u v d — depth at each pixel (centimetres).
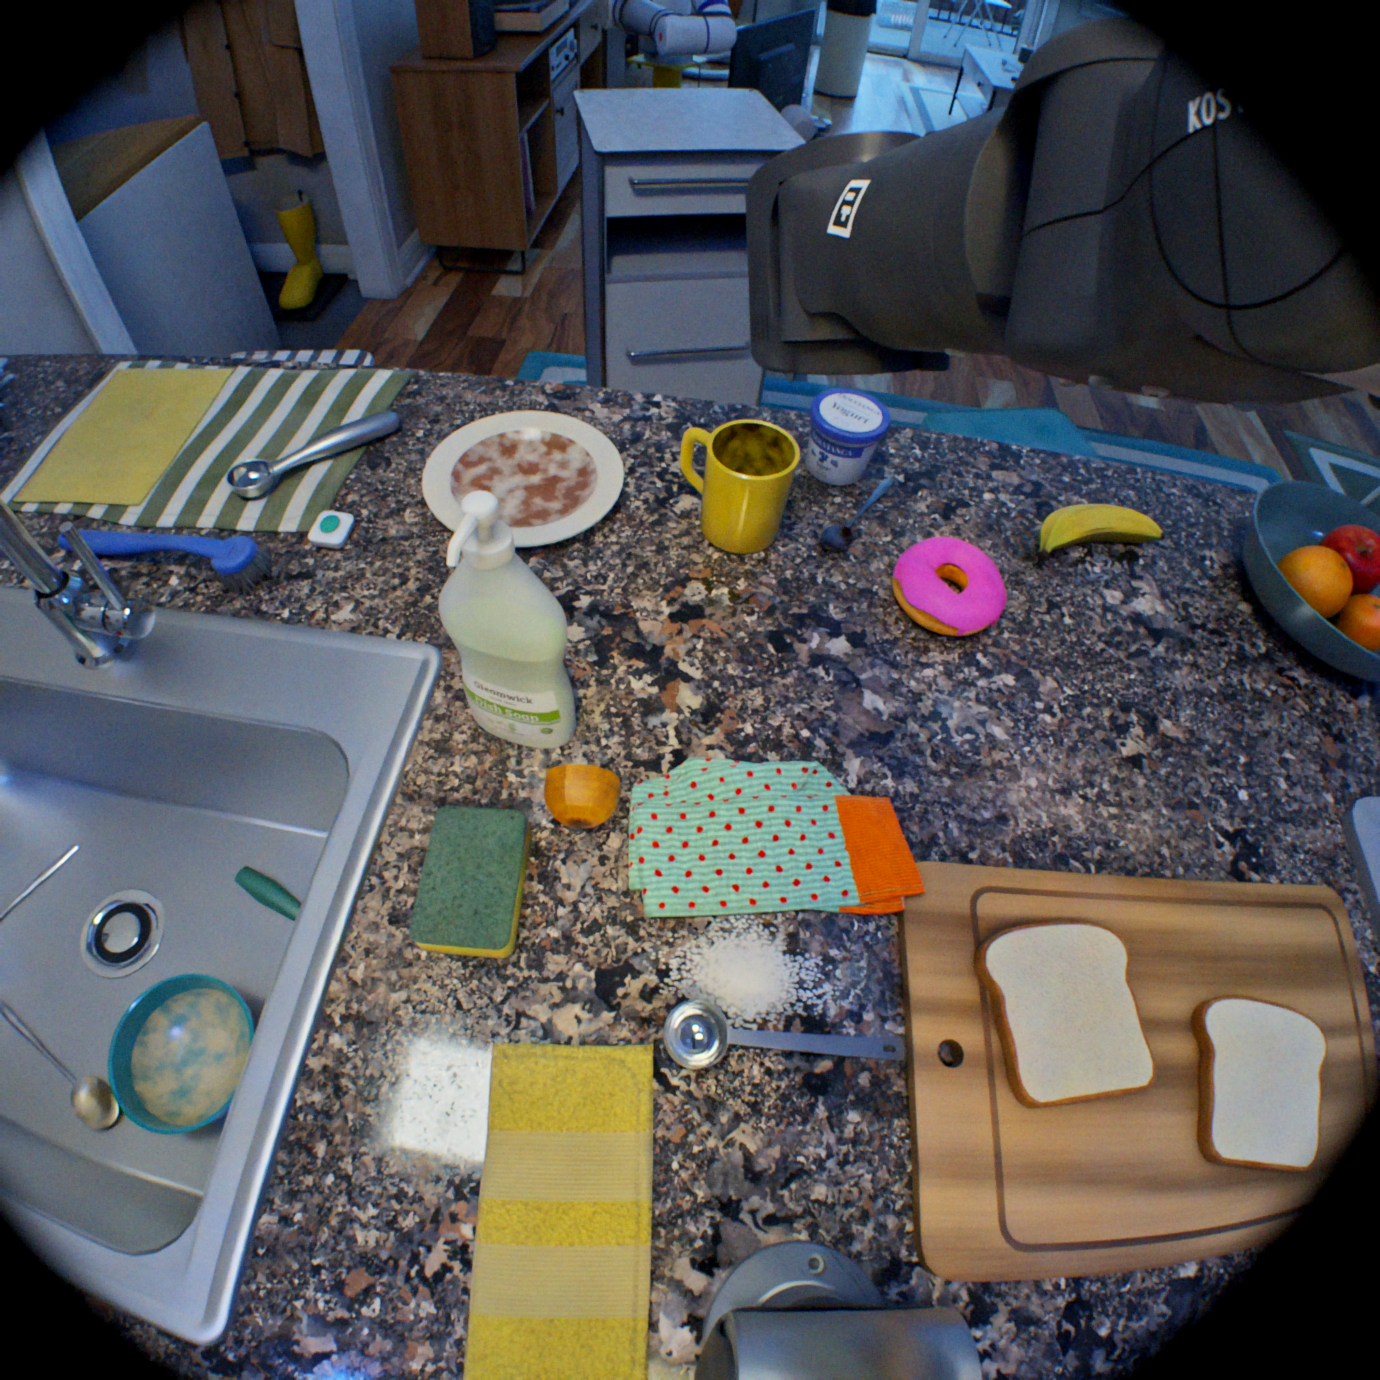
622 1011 46.1
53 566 51.9
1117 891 49.9
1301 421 250.4
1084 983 45.0
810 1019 46.2
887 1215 40.0
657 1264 38.4
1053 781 56.4
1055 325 13.4
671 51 212.6
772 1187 40.8
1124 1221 38.2
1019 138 14.9
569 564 67.1
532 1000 46.3
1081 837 53.8
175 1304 34.9
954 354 20.7
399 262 256.5
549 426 75.7
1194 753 58.3
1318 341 7.0
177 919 67.0
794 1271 36.9
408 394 80.6
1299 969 46.6
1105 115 11.4
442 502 68.8
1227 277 7.9
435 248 282.6
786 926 49.5
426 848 51.6
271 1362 34.0
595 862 51.5
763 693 60.0
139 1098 55.1
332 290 259.9
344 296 262.1
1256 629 66.5
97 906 66.9
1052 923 47.2
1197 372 11.6
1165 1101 42.0
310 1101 42.2
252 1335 34.7
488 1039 44.9
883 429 68.9
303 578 65.1
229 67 199.4
